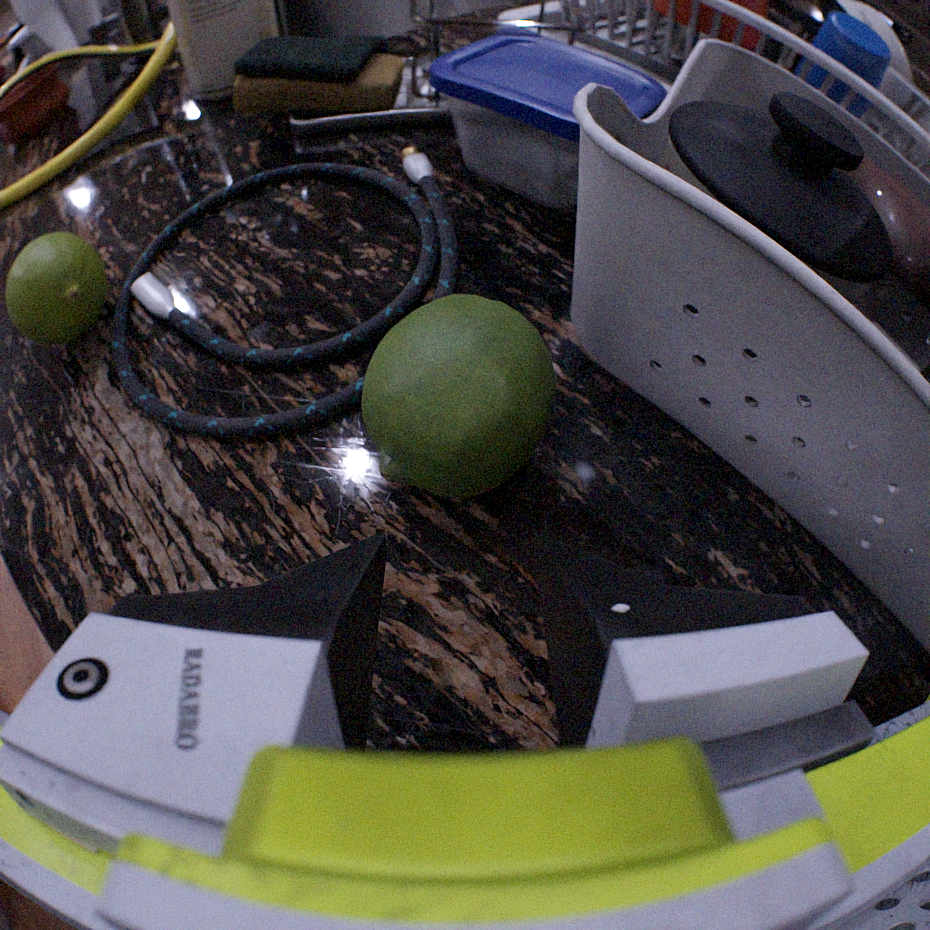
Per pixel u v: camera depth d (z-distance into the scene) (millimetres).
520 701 167
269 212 247
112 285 228
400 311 216
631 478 199
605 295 176
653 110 193
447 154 269
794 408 146
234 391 206
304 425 198
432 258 226
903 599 165
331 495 191
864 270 111
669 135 136
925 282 140
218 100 305
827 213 111
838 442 140
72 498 184
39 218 258
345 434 200
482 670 171
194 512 186
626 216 135
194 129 287
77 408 200
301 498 190
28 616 968
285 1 692
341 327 219
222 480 191
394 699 166
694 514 194
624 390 213
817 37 195
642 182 119
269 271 230
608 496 196
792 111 101
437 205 238
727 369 158
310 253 235
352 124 272
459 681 169
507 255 238
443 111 271
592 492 196
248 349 205
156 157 275
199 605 68
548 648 101
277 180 258
